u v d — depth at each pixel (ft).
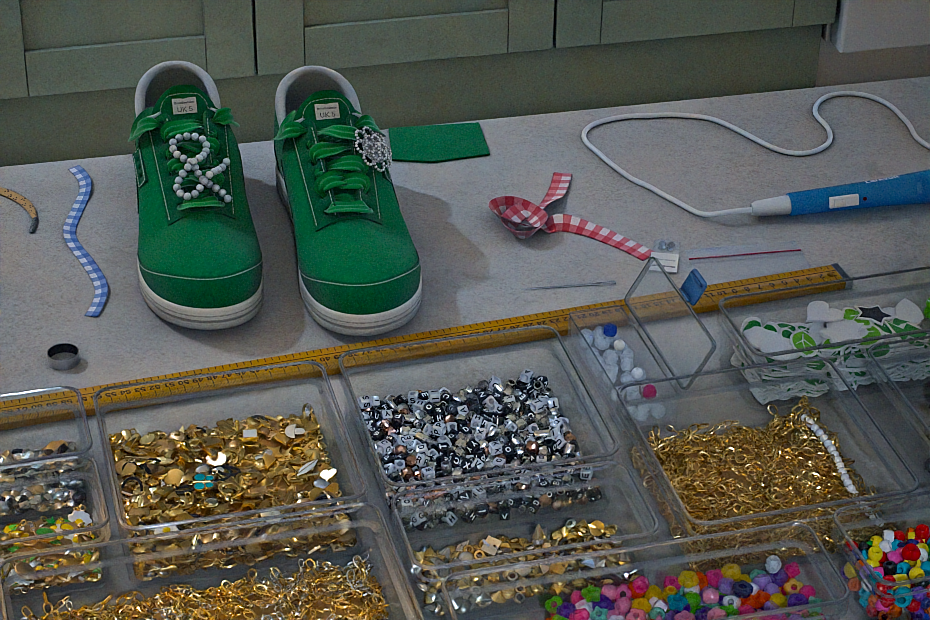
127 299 5.341
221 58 10.607
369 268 5.177
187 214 5.318
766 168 5.931
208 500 4.592
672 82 11.434
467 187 5.820
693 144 6.036
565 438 4.817
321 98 5.487
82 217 5.660
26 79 10.434
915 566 4.389
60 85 10.488
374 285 5.143
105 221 5.645
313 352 5.125
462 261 5.511
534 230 5.564
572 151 5.993
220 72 10.645
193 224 5.291
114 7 10.366
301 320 5.276
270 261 5.497
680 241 5.608
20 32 10.299
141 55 10.502
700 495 4.709
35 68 10.413
